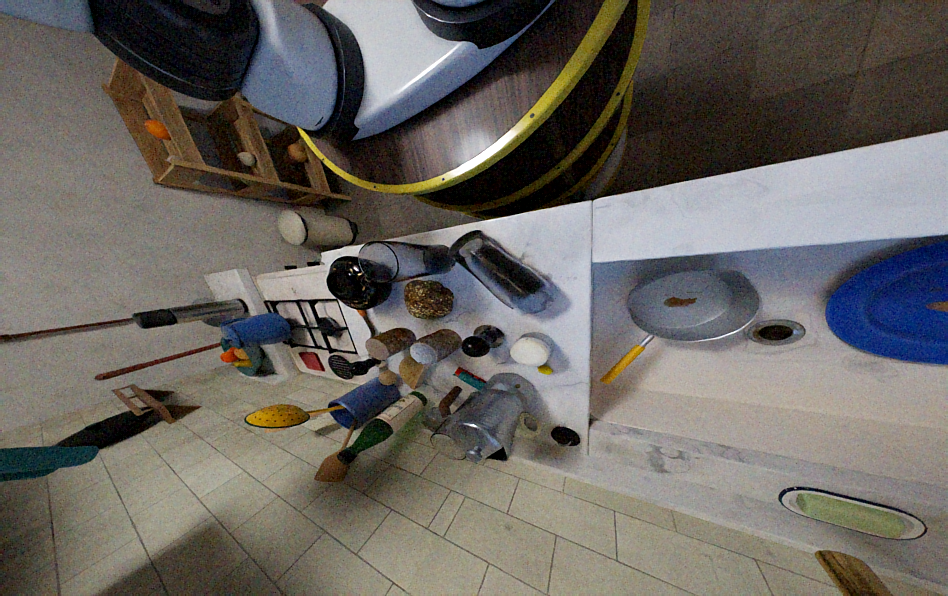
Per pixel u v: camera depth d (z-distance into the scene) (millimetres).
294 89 308
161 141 1106
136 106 1016
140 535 419
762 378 459
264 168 1176
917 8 576
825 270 373
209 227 1248
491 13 230
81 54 932
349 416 644
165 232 1123
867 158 214
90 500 504
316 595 315
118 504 487
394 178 414
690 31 735
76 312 937
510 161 516
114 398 1015
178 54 242
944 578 266
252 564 358
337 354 853
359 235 1678
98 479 561
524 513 391
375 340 498
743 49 705
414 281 488
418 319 544
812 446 371
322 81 306
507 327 447
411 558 345
